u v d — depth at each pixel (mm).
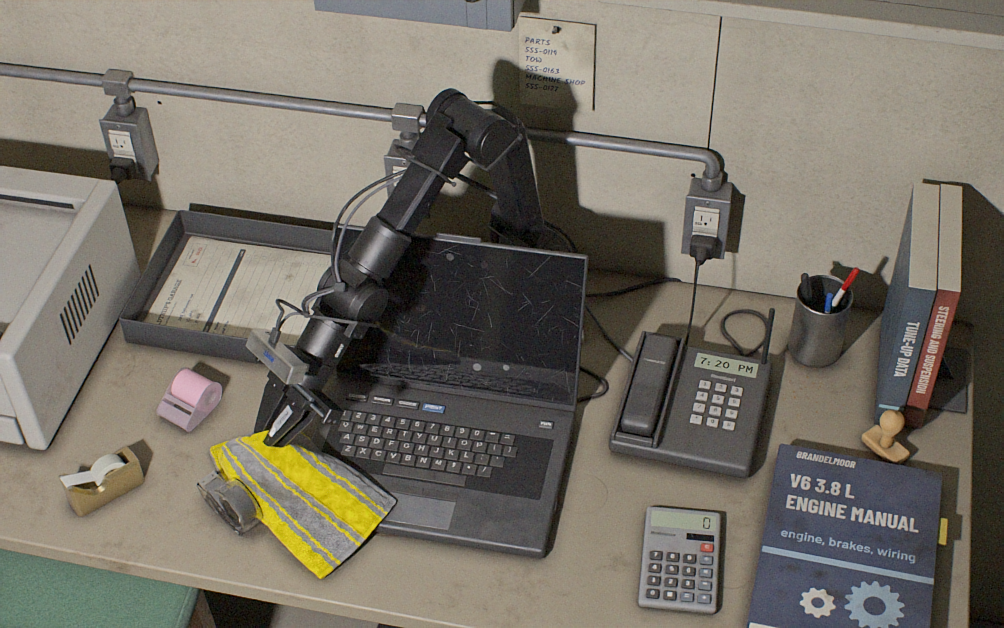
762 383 2014
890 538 1835
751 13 1785
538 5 1903
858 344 2099
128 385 2085
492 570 1854
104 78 2134
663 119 1990
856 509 1867
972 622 2637
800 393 2039
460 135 1796
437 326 1982
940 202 1908
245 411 2046
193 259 2249
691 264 2171
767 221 2077
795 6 1775
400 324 1993
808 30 1836
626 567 1851
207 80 2128
